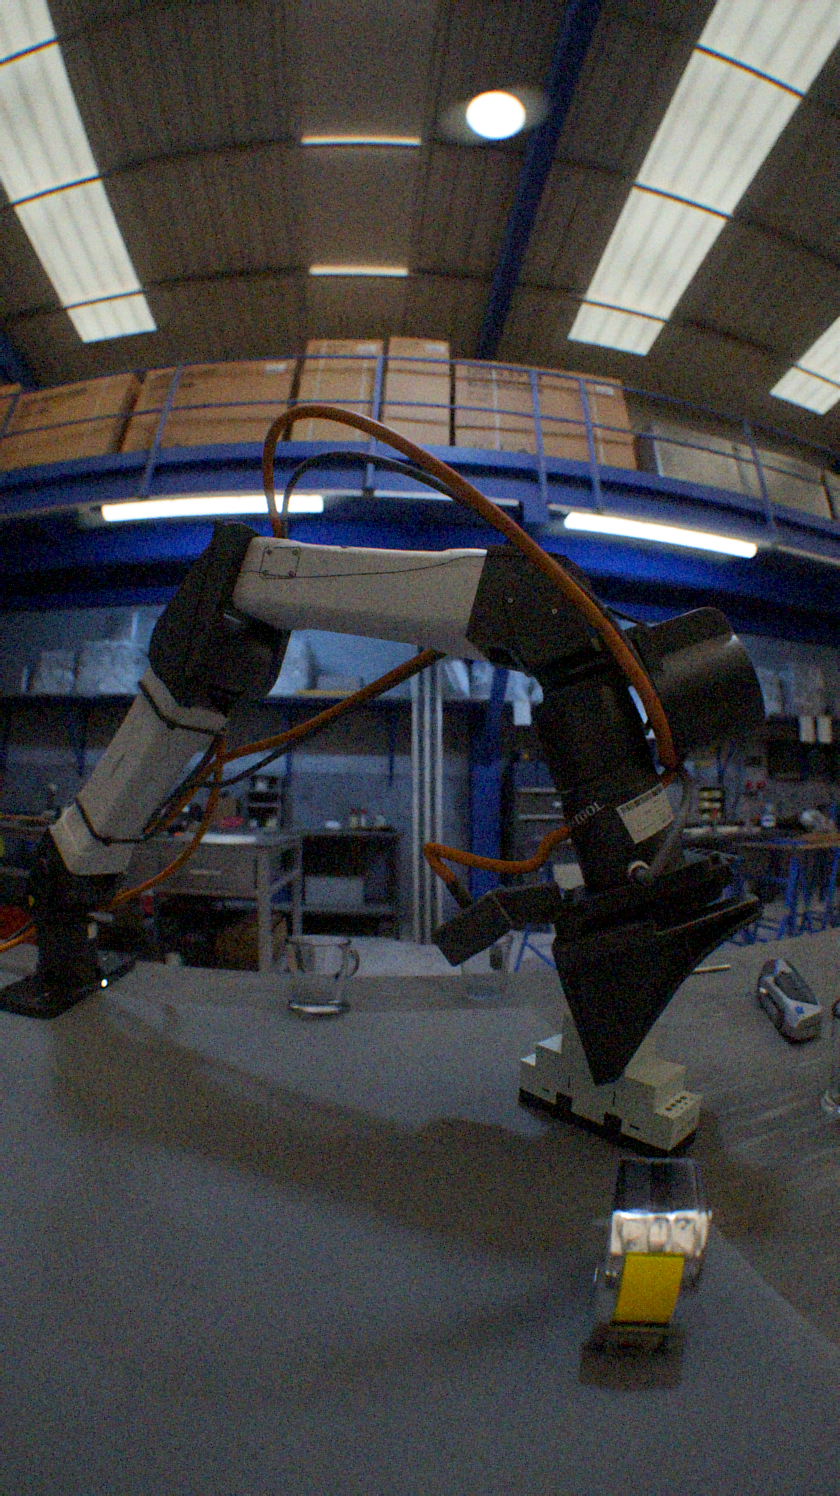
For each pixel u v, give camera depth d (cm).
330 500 357.2
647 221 350.1
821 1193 15.9
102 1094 25.2
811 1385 5.9
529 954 391.3
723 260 378.3
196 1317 10.7
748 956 58.7
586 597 24.9
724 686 25.0
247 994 49.1
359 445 354.1
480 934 27.7
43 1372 5.8
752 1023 38.4
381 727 539.8
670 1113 21.9
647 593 581.9
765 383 552.0
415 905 431.8
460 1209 19.0
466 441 373.5
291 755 523.5
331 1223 17.6
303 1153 23.1
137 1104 25.1
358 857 521.3
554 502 372.7
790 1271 11.7
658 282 427.3
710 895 29.5
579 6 123.0
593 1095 25.4
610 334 518.2
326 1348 10.4
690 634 26.9
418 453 23.1
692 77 180.5
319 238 388.8
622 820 26.0
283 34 159.5
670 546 471.3
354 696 39.0
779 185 265.6
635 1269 10.3
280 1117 26.6
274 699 474.7
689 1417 6.3
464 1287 13.9
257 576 35.6
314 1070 33.4
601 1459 5.4
